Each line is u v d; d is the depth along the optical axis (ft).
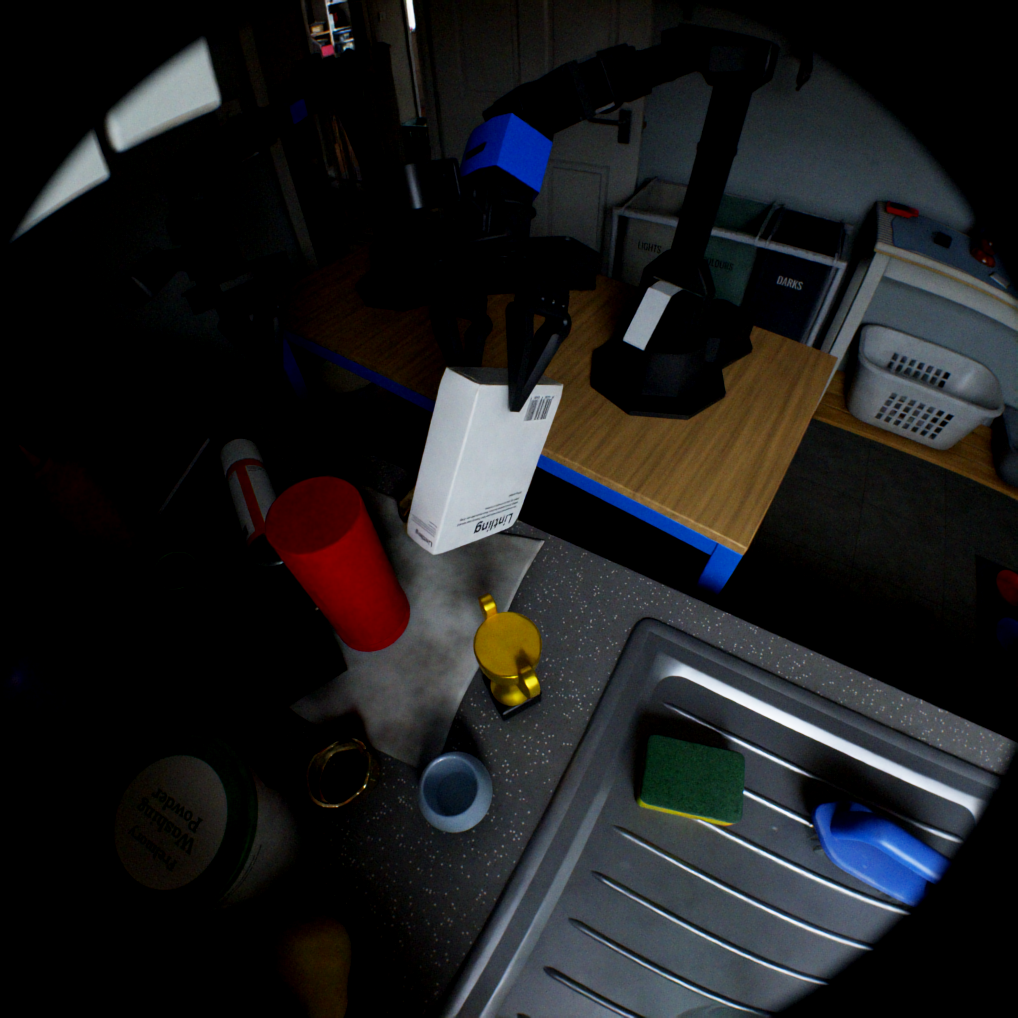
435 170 0.903
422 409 7.200
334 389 5.683
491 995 1.191
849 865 1.232
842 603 5.008
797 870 1.334
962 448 5.314
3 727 1.661
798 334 5.231
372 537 1.320
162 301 4.124
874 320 5.659
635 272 5.749
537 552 2.064
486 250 1.127
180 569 2.047
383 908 1.342
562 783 1.529
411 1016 1.165
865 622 4.858
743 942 1.238
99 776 1.572
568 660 1.784
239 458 2.229
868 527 5.564
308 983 1.080
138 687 1.780
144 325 4.068
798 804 1.454
